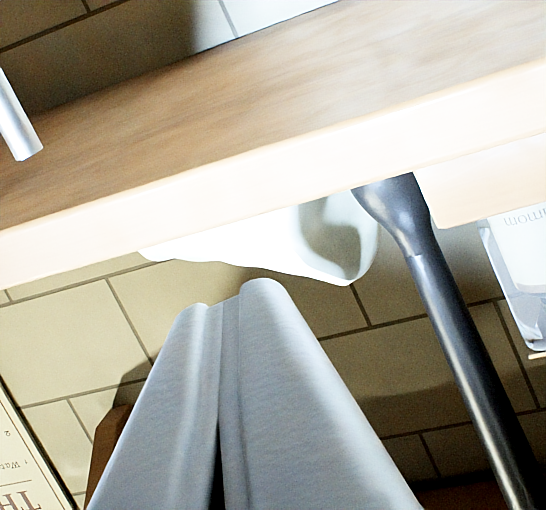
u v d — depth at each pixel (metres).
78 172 0.510
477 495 0.716
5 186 0.549
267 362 0.054
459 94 0.386
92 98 0.666
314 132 0.410
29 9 0.677
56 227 0.463
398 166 0.404
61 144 0.583
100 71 0.681
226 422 0.052
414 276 0.485
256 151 0.420
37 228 0.466
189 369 0.057
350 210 0.502
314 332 0.718
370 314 0.700
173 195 0.439
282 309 0.060
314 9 0.623
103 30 0.668
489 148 0.392
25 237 0.470
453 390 0.706
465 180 0.416
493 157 0.409
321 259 0.487
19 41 0.689
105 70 0.680
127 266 0.740
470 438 0.718
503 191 0.414
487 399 0.500
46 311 0.778
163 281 0.736
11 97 0.436
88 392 0.799
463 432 0.718
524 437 0.512
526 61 0.377
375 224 0.511
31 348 0.797
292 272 0.498
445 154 0.397
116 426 0.770
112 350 0.775
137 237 0.453
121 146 0.520
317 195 0.420
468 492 0.723
